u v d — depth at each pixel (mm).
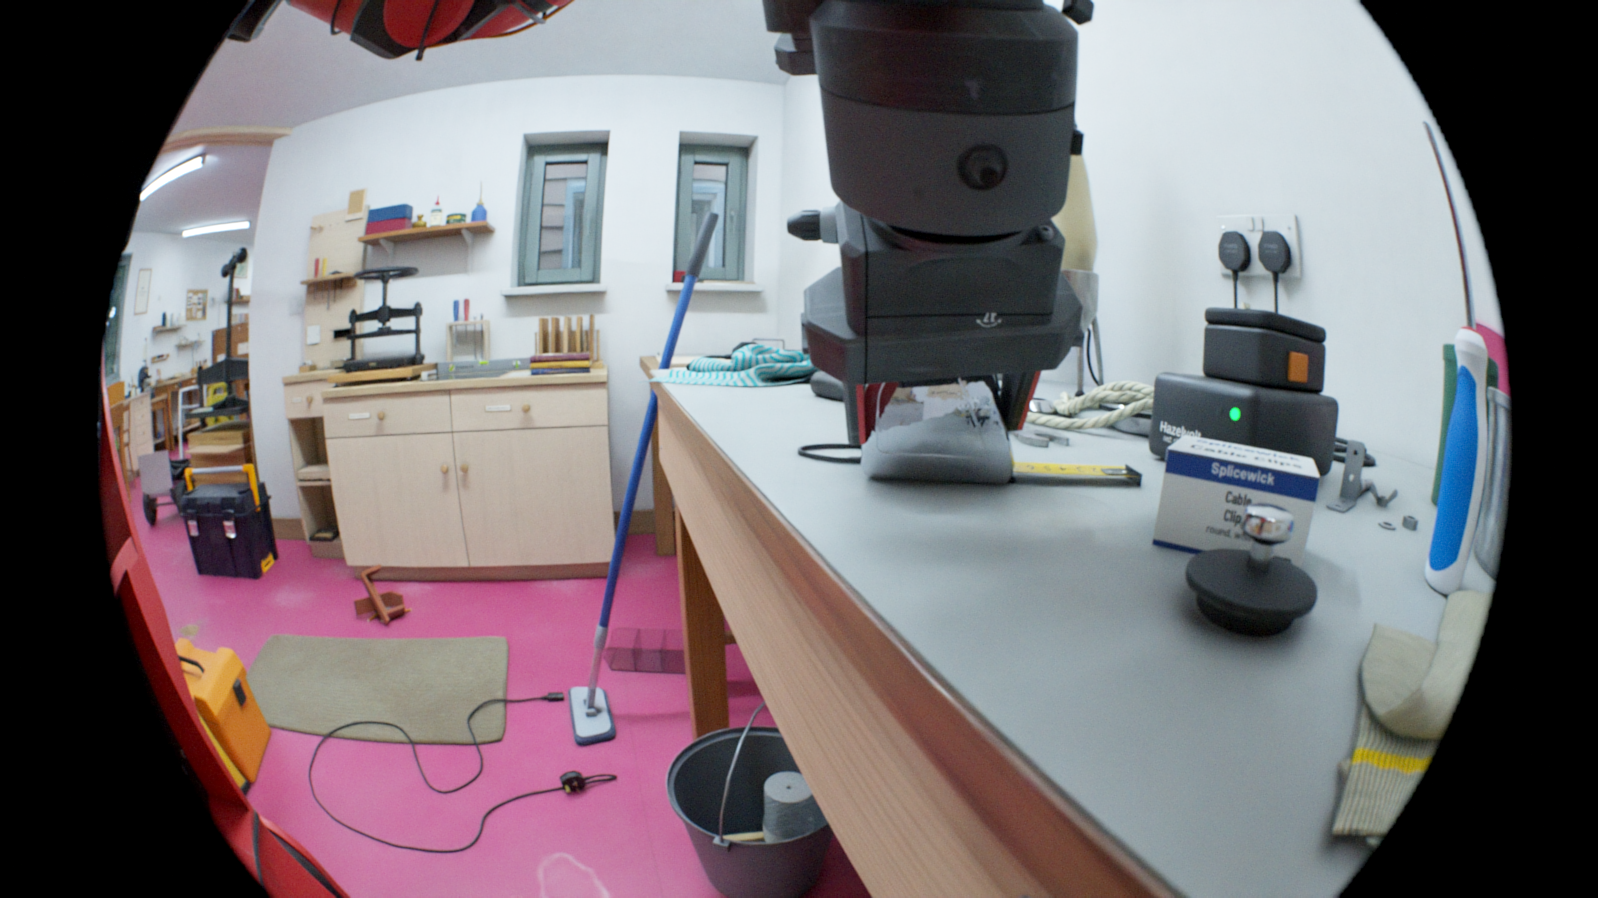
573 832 891
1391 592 117
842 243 201
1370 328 398
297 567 1769
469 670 1394
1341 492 237
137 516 1460
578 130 2230
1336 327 455
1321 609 124
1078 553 197
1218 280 642
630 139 2316
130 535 90
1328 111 364
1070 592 165
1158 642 129
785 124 2497
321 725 929
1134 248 794
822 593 193
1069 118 146
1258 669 105
